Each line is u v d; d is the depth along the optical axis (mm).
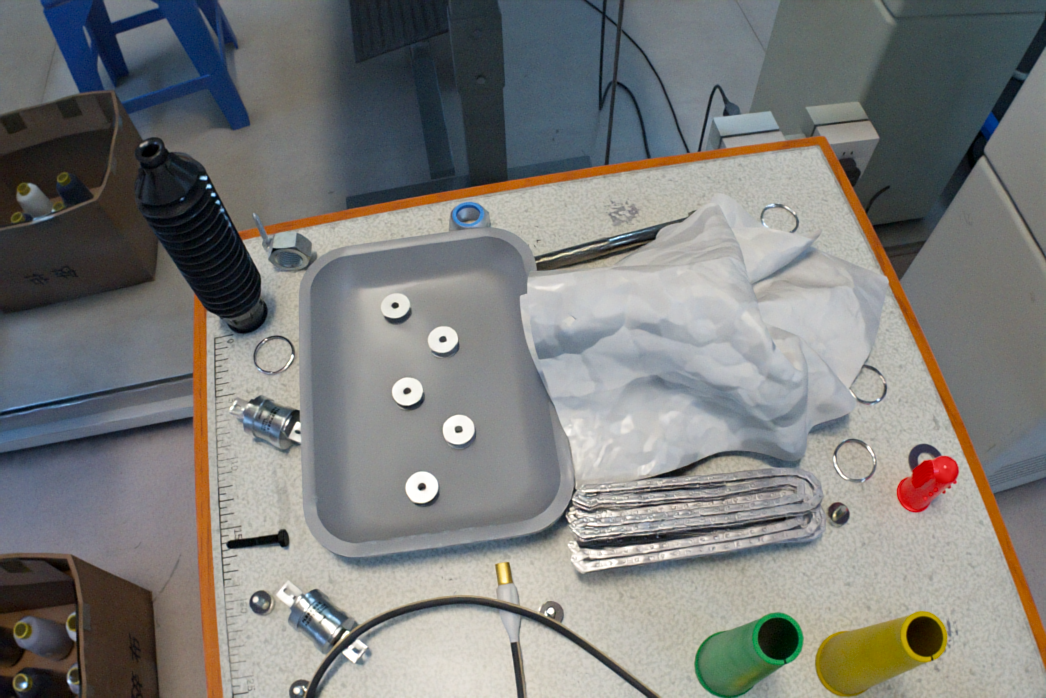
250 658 468
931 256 1088
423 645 473
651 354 478
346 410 543
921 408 544
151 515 1287
